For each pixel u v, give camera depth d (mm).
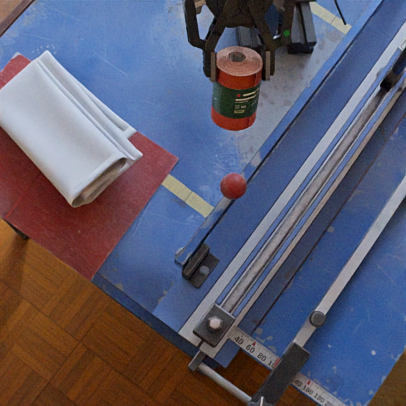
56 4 1129
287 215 1054
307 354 980
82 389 1702
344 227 1052
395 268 1039
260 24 866
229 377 1723
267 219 1051
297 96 1101
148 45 1115
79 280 1769
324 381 995
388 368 1002
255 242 1042
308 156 1078
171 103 1091
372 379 998
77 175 985
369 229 1036
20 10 1124
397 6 1151
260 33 874
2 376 1702
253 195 1060
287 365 976
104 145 992
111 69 1102
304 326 992
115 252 1031
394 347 1010
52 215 1040
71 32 1116
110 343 1733
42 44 1110
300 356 979
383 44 1131
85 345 1730
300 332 990
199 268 1025
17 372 1706
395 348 1010
